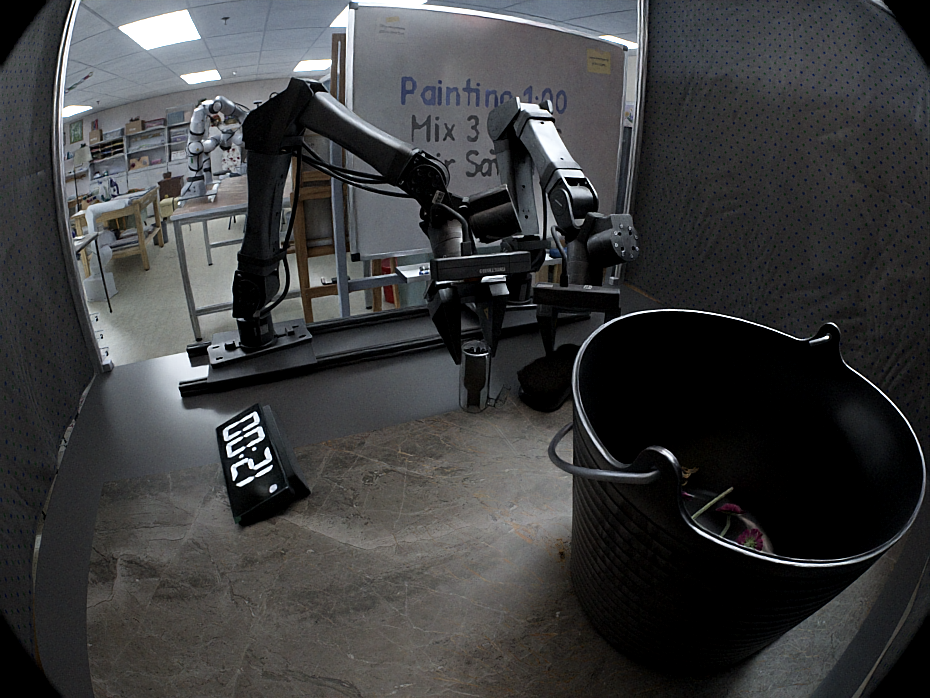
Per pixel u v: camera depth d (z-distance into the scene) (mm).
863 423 319
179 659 280
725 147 799
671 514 207
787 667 267
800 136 626
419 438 603
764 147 718
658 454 206
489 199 602
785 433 416
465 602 383
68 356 588
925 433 464
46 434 453
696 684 282
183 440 560
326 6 2783
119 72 3281
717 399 463
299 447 571
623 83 1638
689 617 233
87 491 436
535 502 504
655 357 449
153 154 6643
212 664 286
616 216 623
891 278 518
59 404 523
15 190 379
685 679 289
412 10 1188
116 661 247
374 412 652
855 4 354
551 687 301
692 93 832
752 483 450
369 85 1256
